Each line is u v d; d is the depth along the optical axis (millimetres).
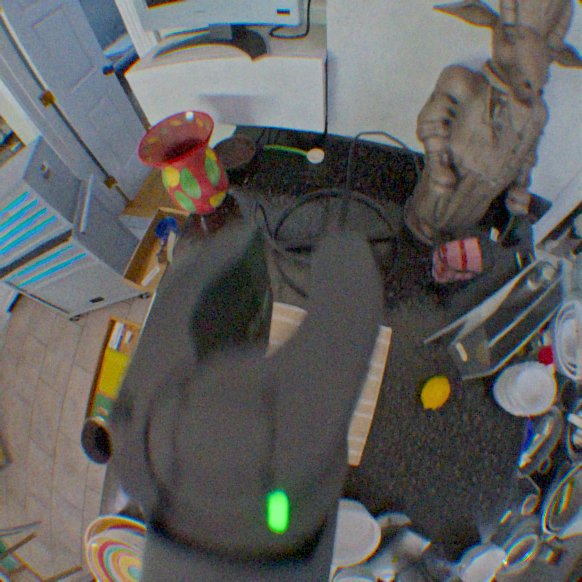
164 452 65
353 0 327
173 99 602
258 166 782
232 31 474
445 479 479
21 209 798
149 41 587
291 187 746
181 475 61
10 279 1038
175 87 563
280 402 74
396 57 420
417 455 508
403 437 525
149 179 2026
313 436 67
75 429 1427
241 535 60
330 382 76
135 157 1832
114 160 1639
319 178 750
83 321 1675
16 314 1758
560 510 493
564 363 677
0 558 529
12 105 800
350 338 85
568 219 1267
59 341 1641
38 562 956
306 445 66
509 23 178
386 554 344
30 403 1494
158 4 395
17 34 499
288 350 84
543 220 643
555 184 508
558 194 534
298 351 83
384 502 480
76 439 1403
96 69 1145
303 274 662
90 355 1591
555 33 144
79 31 856
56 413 1466
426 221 628
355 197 721
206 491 59
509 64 224
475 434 505
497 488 447
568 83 265
